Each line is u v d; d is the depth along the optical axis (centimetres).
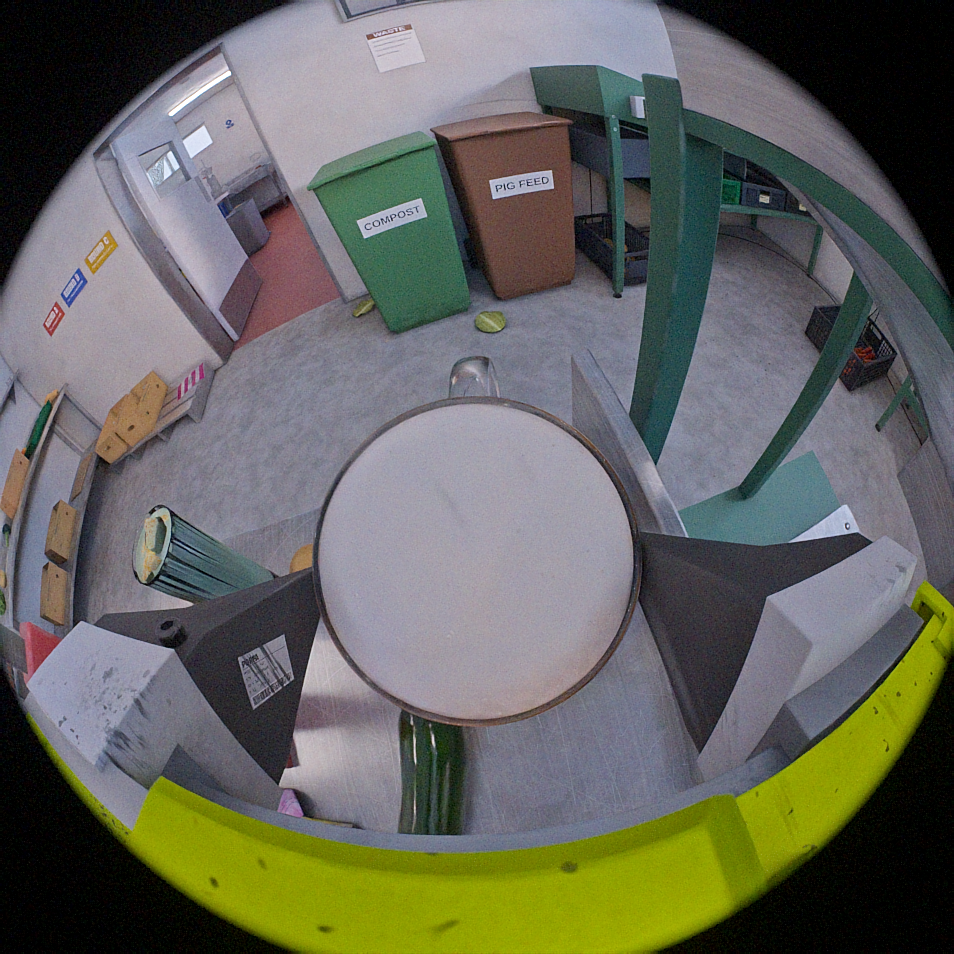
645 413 30.6
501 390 145.4
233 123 274.1
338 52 70.0
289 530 38.1
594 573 7.8
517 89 109.1
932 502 16.5
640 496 22.8
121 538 161.5
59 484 166.1
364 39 66.4
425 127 124.1
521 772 23.1
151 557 19.7
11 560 68.6
